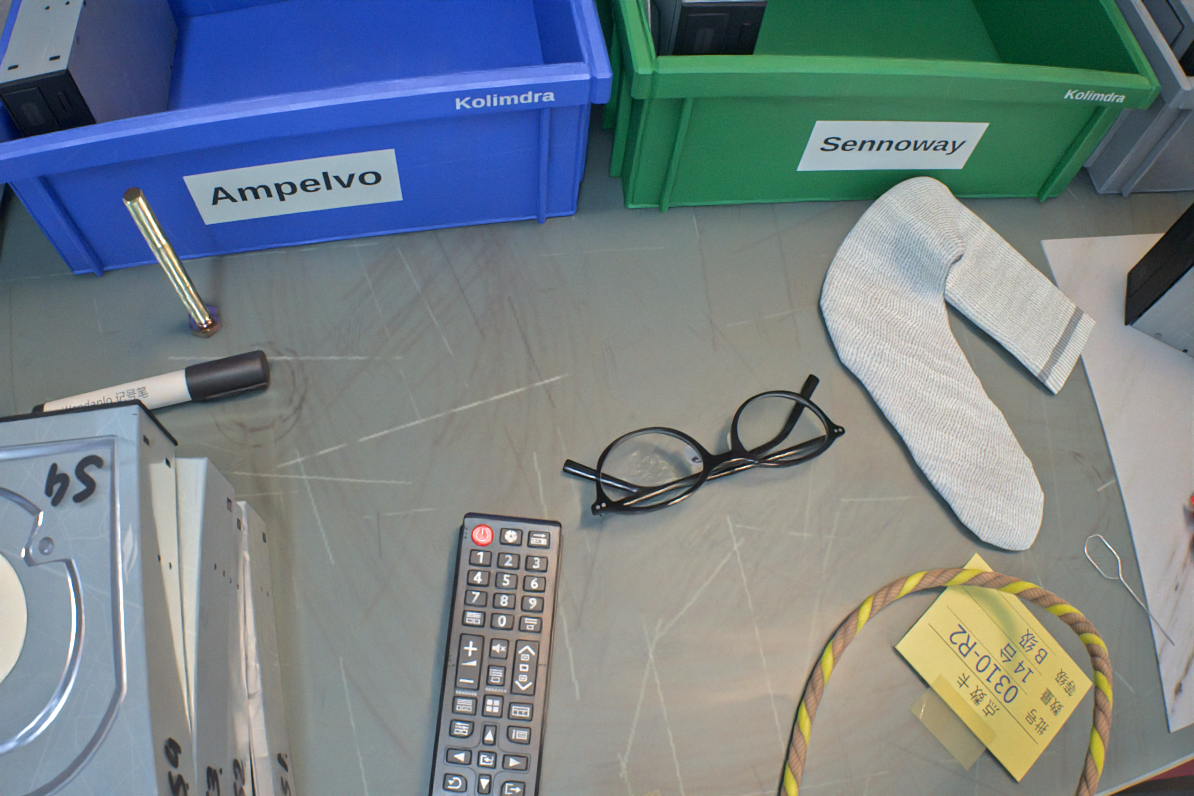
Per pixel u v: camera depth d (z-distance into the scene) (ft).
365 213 1.680
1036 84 1.429
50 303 1.692
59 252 1.636
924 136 1.609
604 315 1.686
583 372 1.638
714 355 1.653
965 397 1.581
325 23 1.979
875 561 1.488
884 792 1.317
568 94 1.412
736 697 1.395
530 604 1.383
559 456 1.571
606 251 1.743
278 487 1.542
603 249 1.745
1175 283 1.671
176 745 0.918
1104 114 1.514
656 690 1.402
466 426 1.593
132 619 0.910
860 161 1.674
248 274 1.719
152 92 1.775
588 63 1.400
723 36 1.425
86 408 1.010
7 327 1.669
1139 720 1.337
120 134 1.341
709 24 1.398
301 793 1.323
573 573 1.485
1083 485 1.539
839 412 1.606
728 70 1.396
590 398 1.617
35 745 0.849
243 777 1.160
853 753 1.348
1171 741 1.313
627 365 1.644
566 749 1.362
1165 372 1.633
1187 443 1.563
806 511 1.528
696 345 1.661
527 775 1.277
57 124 1.410
